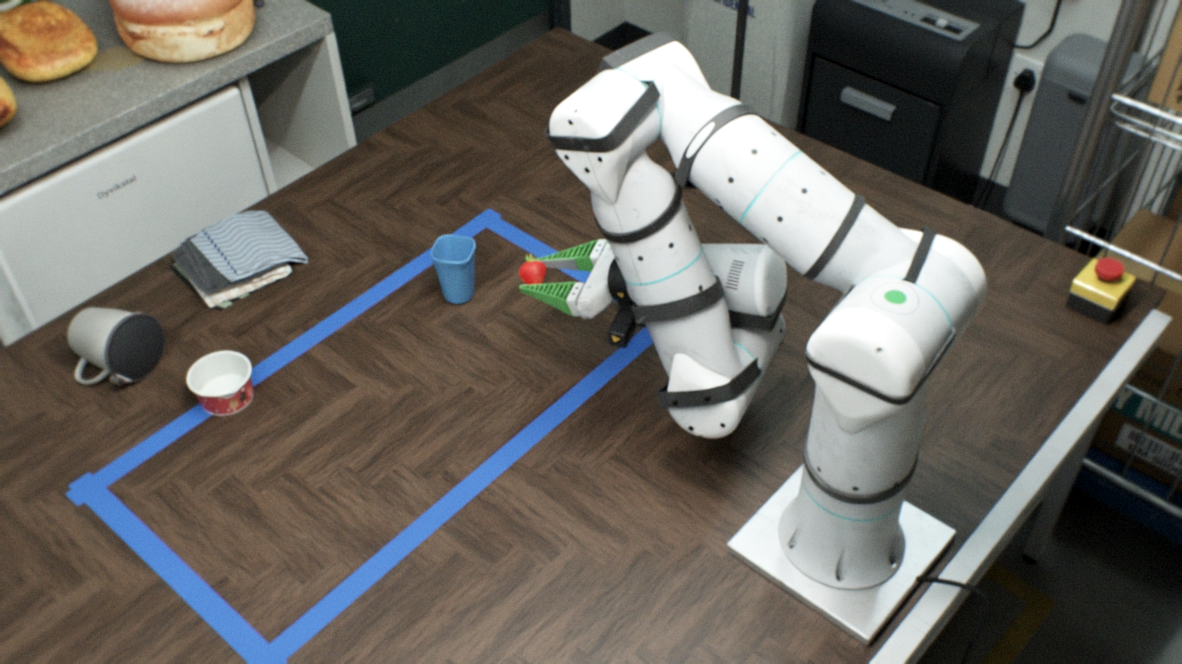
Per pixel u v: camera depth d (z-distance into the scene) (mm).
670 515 1569
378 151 2183
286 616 1472
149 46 2034
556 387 1742
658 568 1509
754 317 1503
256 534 1563
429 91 3260
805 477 1419
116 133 1966
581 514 1573
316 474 1633
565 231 2005
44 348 1825
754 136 1291
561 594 1485
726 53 3055
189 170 2127
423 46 3165
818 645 1427
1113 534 2408
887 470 1327
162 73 2042
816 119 3011
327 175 2132
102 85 2017
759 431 1672
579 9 3535
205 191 2175
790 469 1621
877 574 1460
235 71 2082
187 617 1475
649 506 1580
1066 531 2415
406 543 1546
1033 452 1635
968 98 2773
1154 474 2238
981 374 1743
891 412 1223
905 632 1441
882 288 1234
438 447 1663
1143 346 1781
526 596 1484
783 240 1291
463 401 1725
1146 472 2249
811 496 1414
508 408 1713
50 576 1524
